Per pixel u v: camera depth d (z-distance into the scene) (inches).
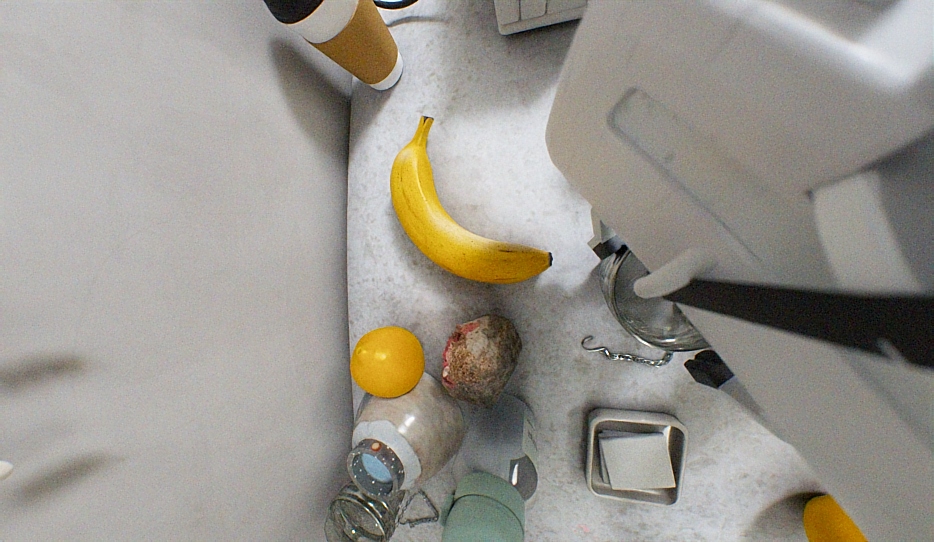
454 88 7.70
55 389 3.15
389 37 6.85
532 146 7.16
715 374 3.77
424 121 7.14
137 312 4.08
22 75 2.68
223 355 5.57
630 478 6.43
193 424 4.95
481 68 7.39
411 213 6.93
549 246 7.27
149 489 4.18
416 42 7.95
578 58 2.35
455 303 8.30
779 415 2.39
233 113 5.41
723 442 6.23
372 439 6.89
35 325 2.97
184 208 4.70
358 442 7.10
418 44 7.93
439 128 7.96
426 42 7.84
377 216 8.93
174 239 4.58
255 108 5.89
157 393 4.36
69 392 3.28
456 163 7.89
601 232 4.56
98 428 3.57
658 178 2.35
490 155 7.55
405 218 7.05
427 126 7.24
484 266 6.51
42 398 3.03
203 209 5.04
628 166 2.63
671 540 6.81
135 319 4.05
